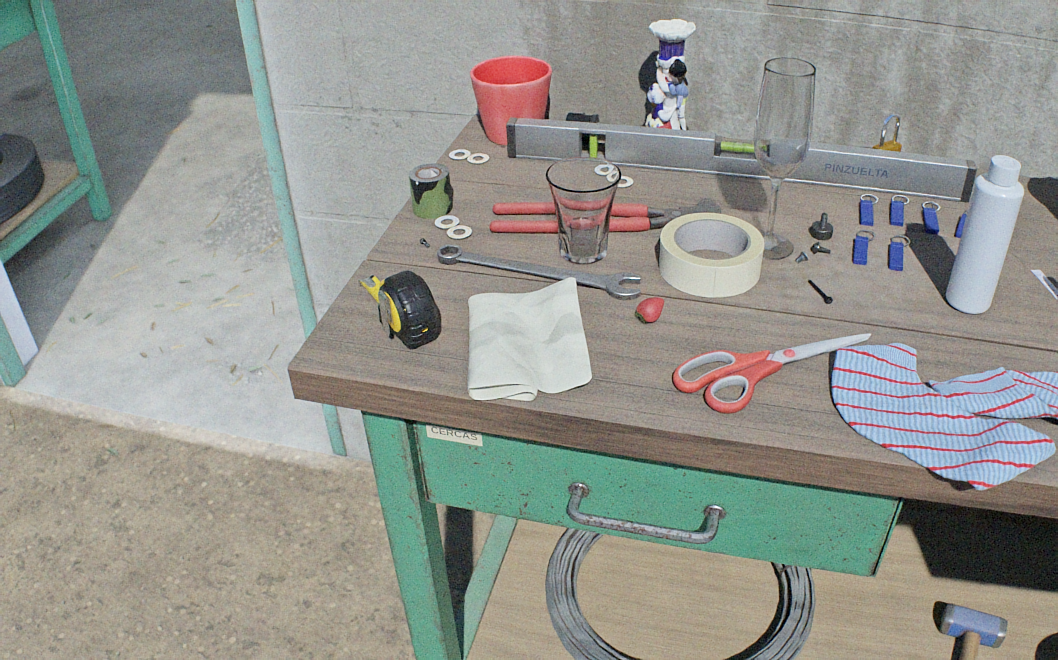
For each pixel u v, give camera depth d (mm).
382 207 1505
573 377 834
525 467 945
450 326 925
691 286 948
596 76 1264
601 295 958
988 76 1107
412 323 862
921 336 886
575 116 1218
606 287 958
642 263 1002
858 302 934
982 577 1394
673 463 885
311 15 1315
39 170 2604
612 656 1273
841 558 908
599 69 1256
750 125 1249
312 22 1322
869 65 1147
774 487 870
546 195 1127
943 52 1106
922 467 751
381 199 1496
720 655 1318
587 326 917
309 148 1469
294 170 1504
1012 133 1144
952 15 1073
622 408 822
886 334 891
